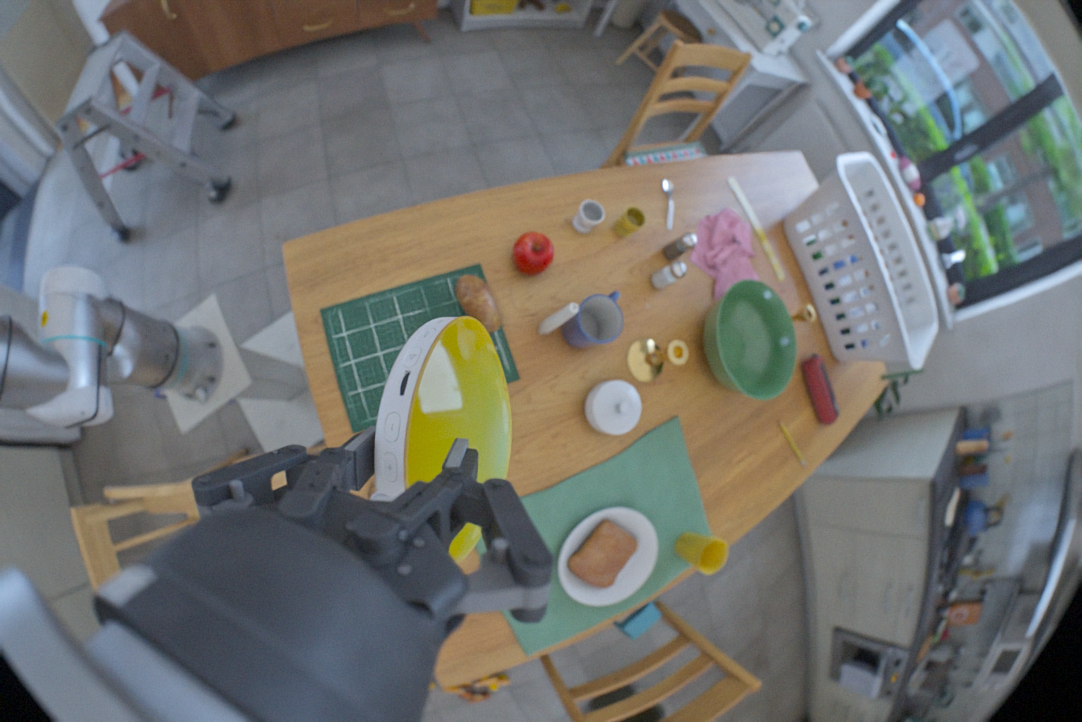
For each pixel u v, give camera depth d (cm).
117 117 65.6
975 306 86.4
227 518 5.8
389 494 16.6
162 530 45.5
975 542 58.3
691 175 87.2
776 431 74.5
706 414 71.2
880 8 80.5
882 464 104.8
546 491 60.2
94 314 28.3
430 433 17.9
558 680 63.5
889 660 64.7
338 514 10.6
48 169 99.2
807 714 112.0
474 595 8.7
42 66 62.3
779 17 106.5
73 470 76.9
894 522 88.9
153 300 112.1
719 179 89.6
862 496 107.3
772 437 73.8
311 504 9.6
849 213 67.8
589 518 58.9
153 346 41.5
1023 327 55.5
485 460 21.2
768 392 66.3
